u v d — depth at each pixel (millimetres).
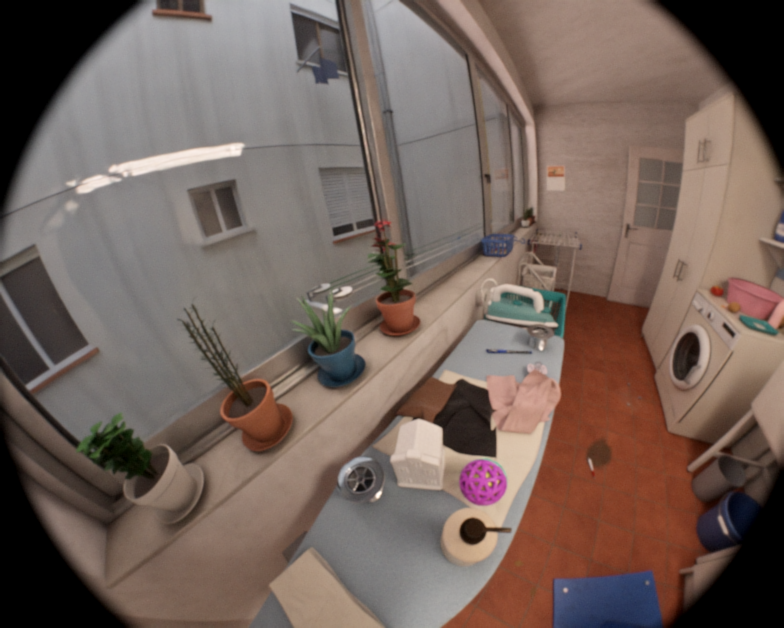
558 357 571
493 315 808
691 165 709
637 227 1726
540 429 397
